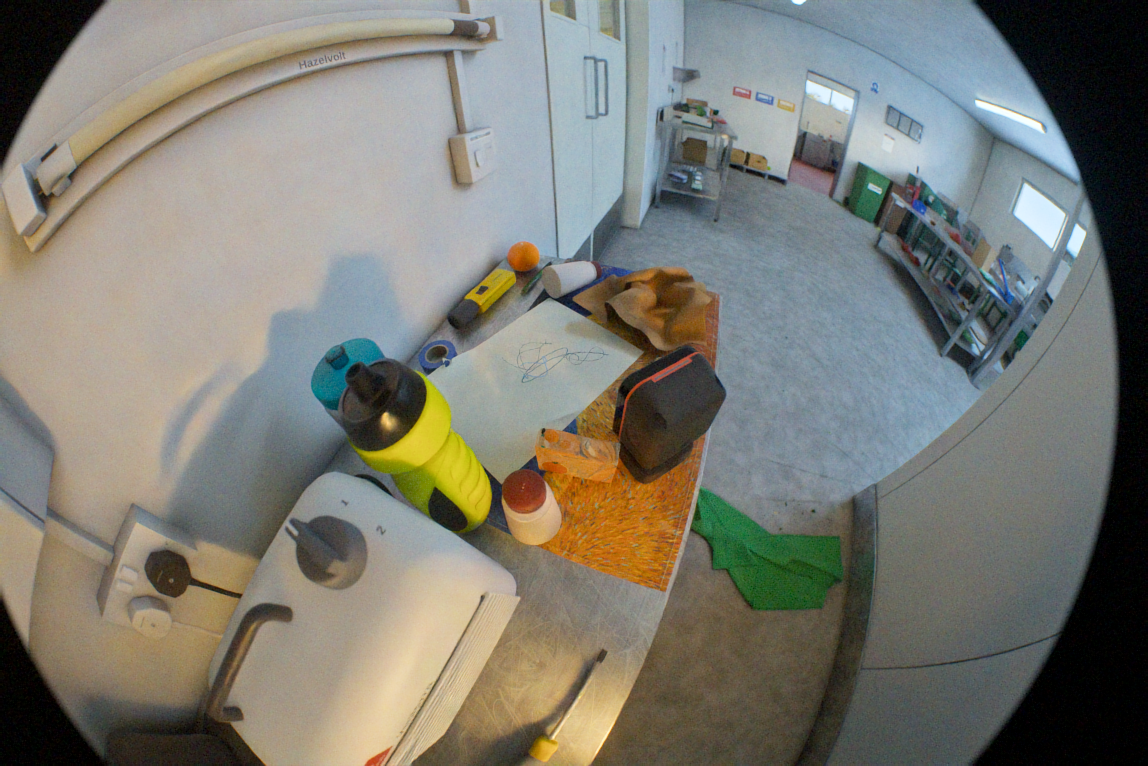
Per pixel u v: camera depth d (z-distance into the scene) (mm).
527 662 253
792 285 1868
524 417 441
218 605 226
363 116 277
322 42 148
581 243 1648
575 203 1394
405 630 114
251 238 226
